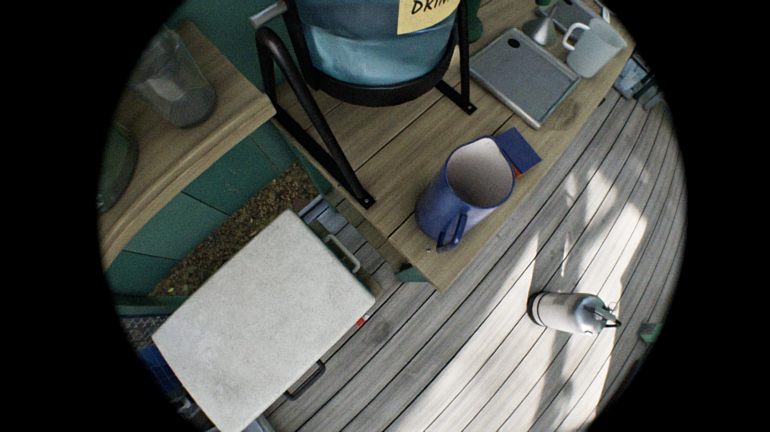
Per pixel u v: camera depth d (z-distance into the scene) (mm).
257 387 597
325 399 1163
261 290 665
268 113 306
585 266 1402
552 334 1291
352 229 1402
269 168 817
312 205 1398
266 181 855
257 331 636
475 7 591
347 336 1252
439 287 489
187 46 322
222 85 303
